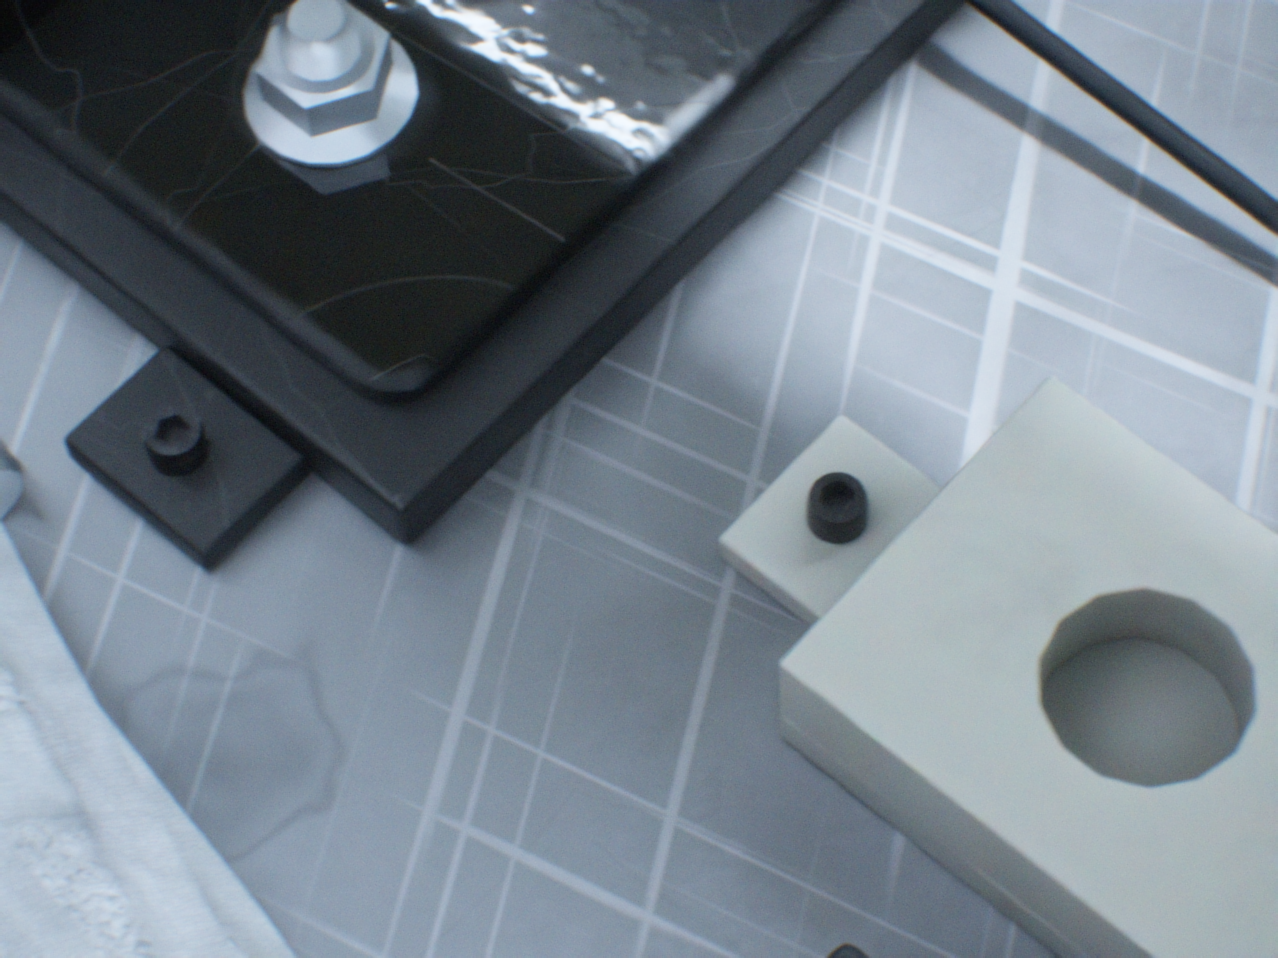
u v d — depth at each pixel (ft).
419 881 1.480
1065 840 1.395
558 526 1.566
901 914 1.464
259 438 1.573
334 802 1.500
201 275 1.596
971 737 1.419
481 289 1.562
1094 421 1.494
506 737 1.513
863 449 1.558
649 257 1.592
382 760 1.509
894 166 1.661
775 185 1.650
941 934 1.459
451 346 1.548
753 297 1.625
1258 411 1.584
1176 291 1.619
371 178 1.595
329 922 1.471
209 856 1.433
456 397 1.557
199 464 1.564
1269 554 1.458
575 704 1.520
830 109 1.648
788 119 1.629
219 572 1.560
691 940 1.461
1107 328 1.610
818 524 1.524
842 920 1.464
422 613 1.546
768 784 1.497
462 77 1.623
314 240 1.579
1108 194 1.648
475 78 1.622
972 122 1.672
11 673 1.444
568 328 1.574
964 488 1.479
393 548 1.563
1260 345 1.602
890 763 1.428
